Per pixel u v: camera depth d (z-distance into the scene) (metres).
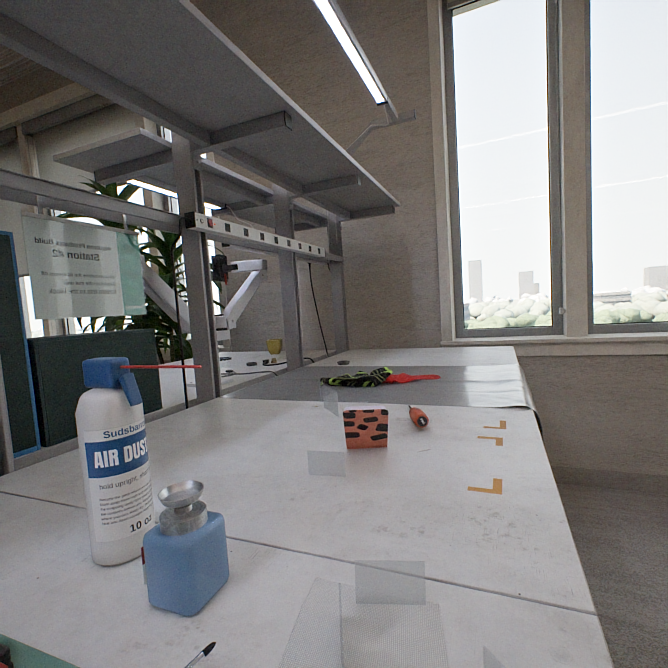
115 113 3.371
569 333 2.164
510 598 0.337
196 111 1.012
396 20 2.312
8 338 0.784
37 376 0.832
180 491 0.376
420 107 2.306
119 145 1.145
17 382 0.796
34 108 3.561
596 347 2.074
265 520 0.488
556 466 2.210
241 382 1.472
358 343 2.600
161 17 0.692
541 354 2.176
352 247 2.551
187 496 0.365
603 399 2.095
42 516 0.539
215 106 0.993
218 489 0.583
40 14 0.670
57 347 0.869
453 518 0.464
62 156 1.209
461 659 0.284
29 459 0.804
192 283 1.206
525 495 0.507
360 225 2.516
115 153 1.198
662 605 1.332
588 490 2.116
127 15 0.683
